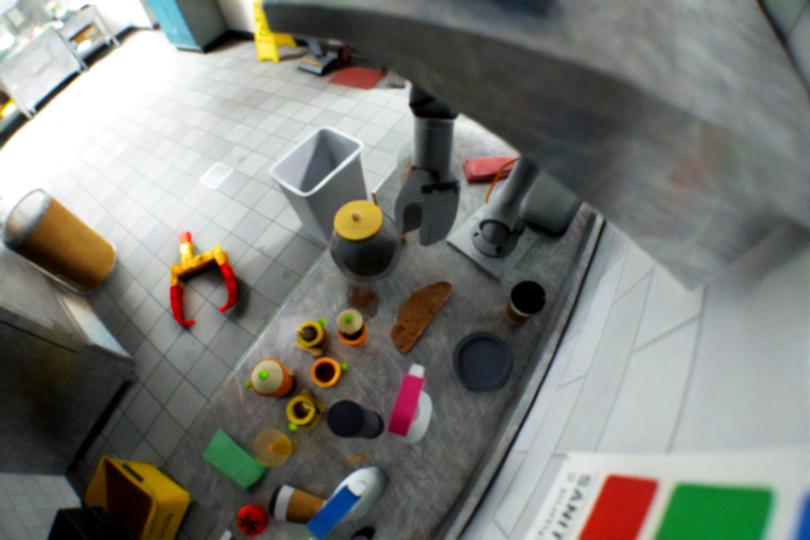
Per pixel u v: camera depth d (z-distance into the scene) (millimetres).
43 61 3040
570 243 776
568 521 193
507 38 131
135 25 4099
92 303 1816
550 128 175
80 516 907
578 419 313
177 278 1774
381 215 649
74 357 1151
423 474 572
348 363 678
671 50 129
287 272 1831
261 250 1909
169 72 3155
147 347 1661
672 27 143
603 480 185
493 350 606
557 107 162
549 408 433
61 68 3319
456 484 559
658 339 234
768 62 132
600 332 390
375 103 2473
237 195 2126
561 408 384
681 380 176
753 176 108
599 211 201
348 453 596
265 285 1802
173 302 1706
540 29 135
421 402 511
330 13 162
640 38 133
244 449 595
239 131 2451
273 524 534
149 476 1154
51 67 3180
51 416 1096
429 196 541
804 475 61
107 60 3758
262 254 1896
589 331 440
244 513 509
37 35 2777
